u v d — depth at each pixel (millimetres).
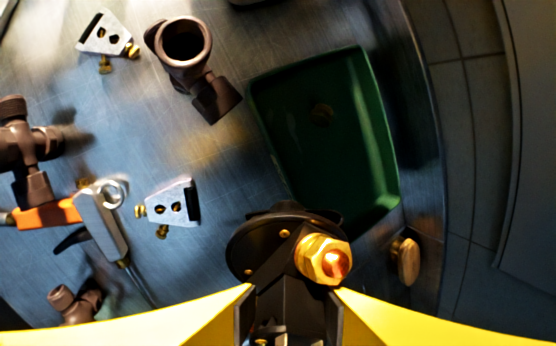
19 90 121
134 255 193
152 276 203
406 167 270
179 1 162
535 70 69
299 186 237
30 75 124
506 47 83
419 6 145
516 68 82
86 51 135
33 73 125
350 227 268
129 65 161
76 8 127
